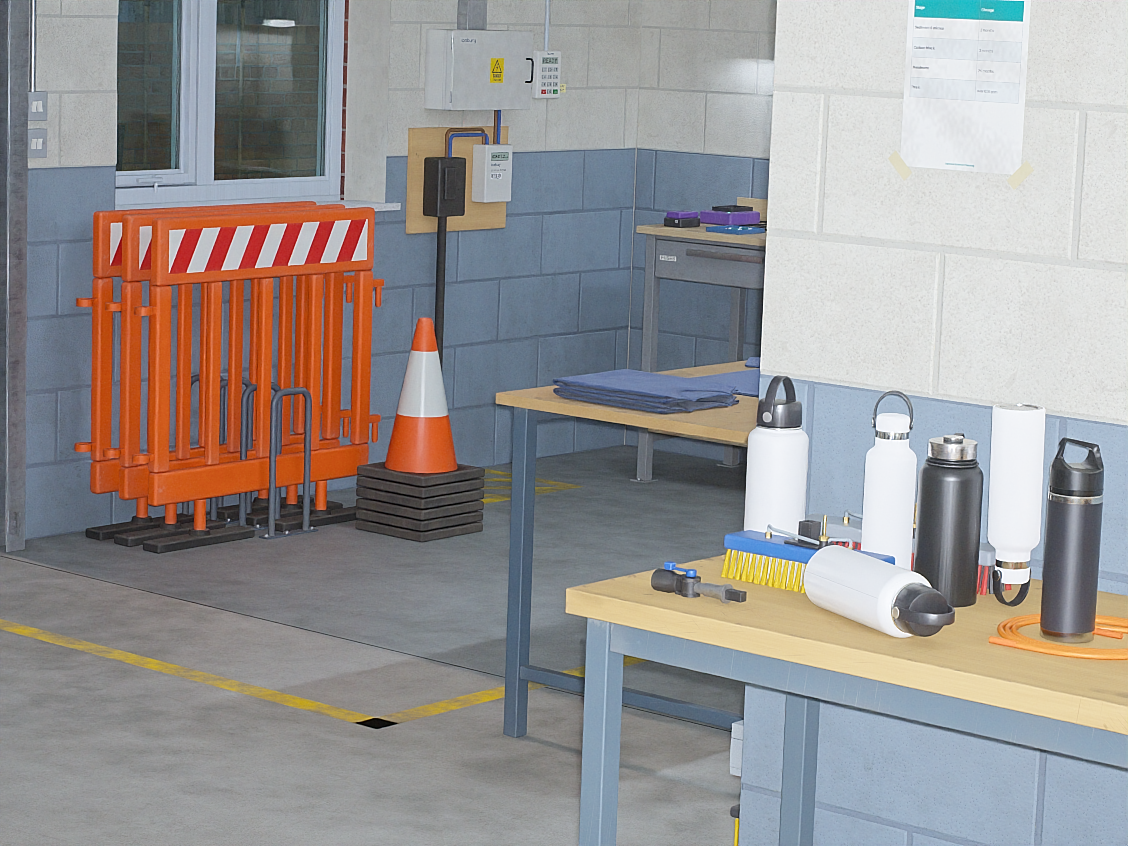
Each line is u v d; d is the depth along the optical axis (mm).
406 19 9665
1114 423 4141
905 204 4333
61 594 7945
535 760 6426
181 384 8734
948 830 4388
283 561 8499
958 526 3996
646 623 3964
